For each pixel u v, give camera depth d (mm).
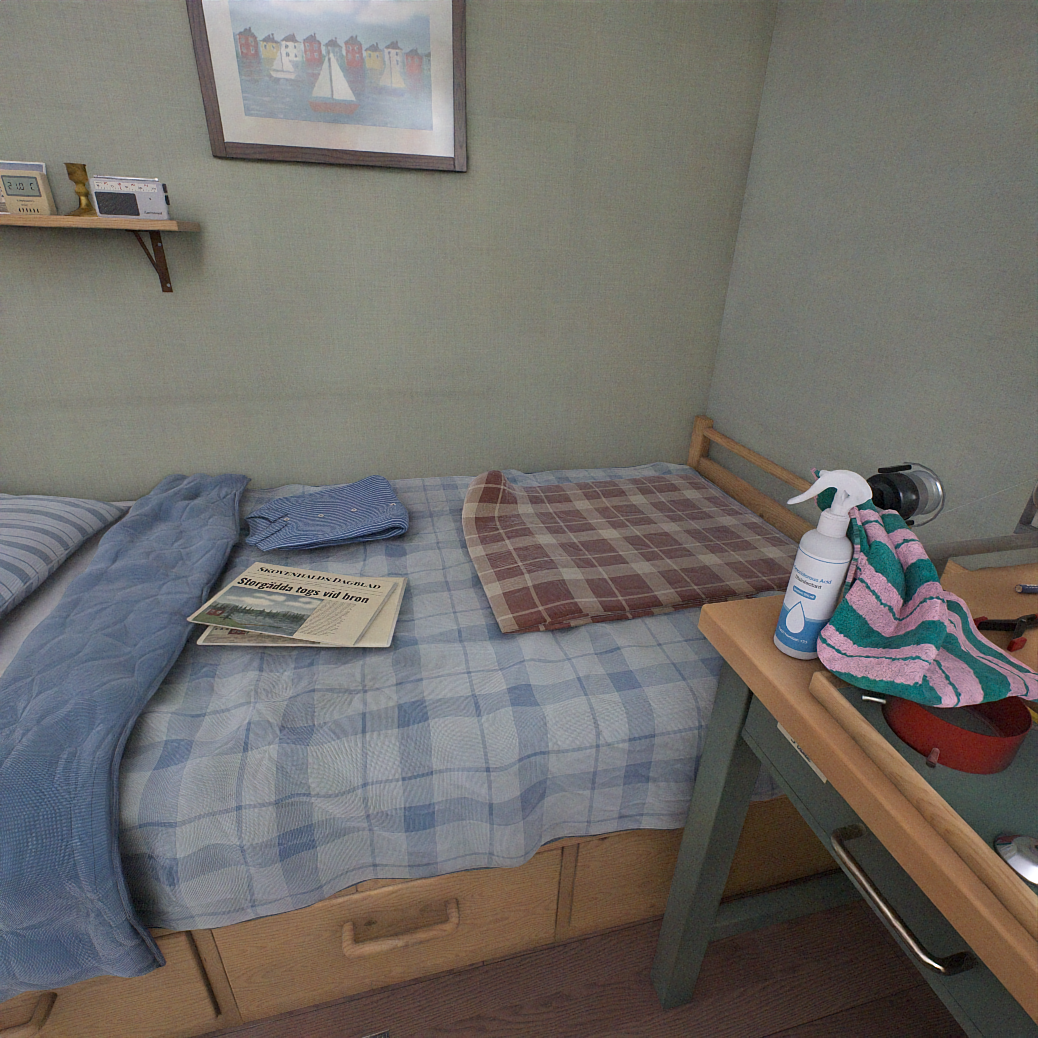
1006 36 851
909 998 938
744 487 1482
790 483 1311
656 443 1709
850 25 1113
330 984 877
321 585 967
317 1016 892
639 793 809
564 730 746
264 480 1474
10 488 1339
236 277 1268
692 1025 896
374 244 1305
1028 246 844
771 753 598
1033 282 841
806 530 1275
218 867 676
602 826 828
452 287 1385
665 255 1476
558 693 792
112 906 605
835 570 517
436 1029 882
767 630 605
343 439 1478
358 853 738
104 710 675
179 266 1234
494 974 950
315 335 1357
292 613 891
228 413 1384
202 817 644
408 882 823
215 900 689
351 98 1168
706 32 1285
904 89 1015
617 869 937
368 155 1214
